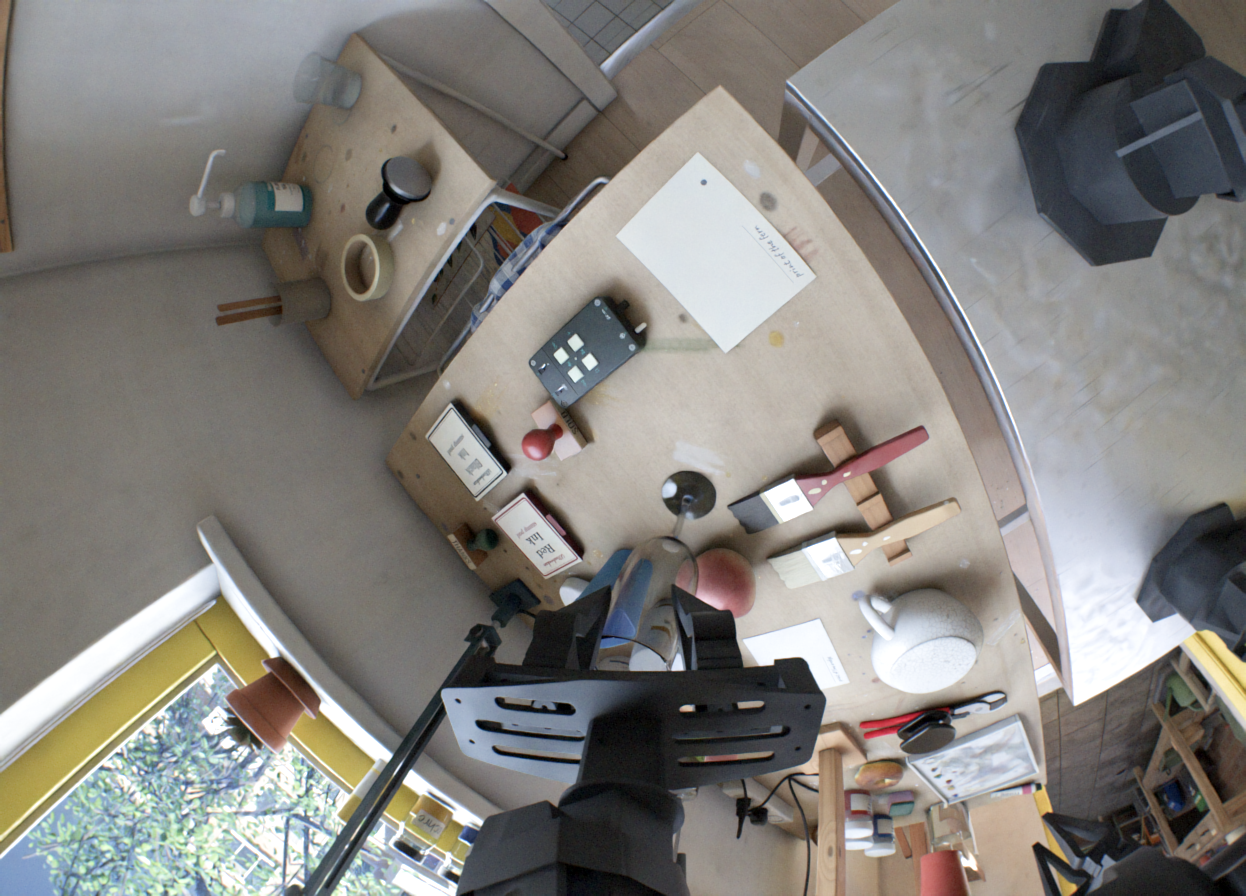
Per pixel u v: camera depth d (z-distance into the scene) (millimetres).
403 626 448
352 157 380
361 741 353
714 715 121
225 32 183
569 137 915
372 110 346
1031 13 132
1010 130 198
